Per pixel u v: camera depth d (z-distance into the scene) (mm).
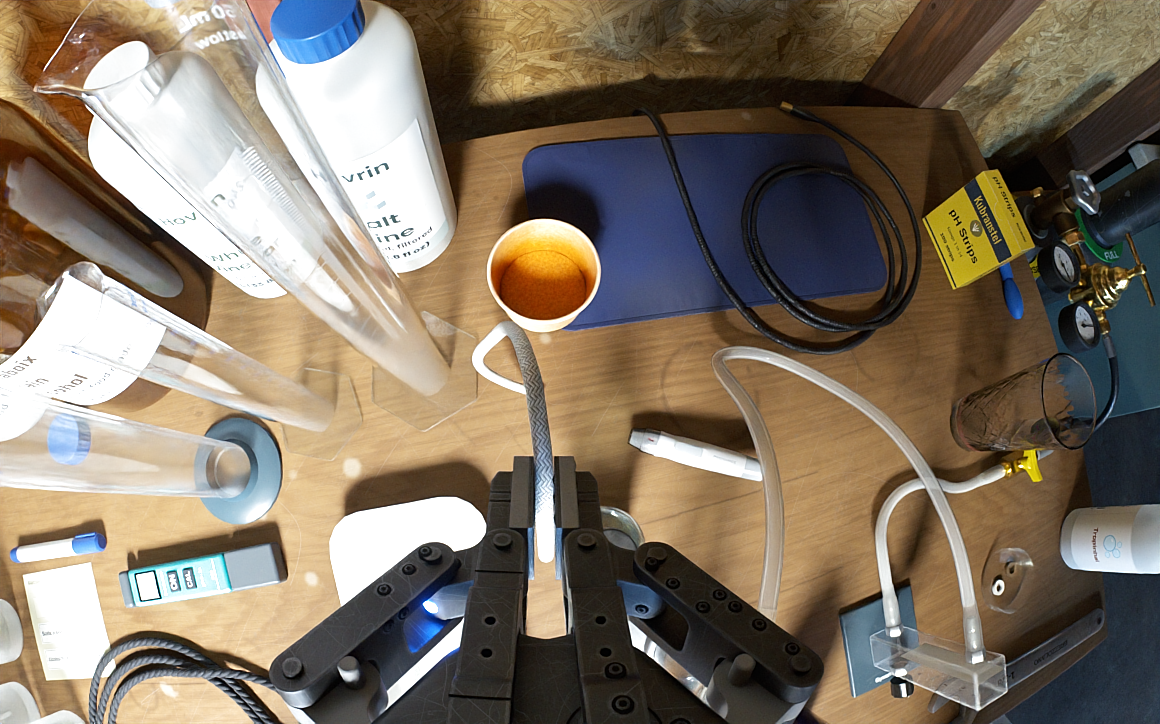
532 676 109
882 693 366
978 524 404
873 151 477
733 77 555
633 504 385
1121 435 1438
